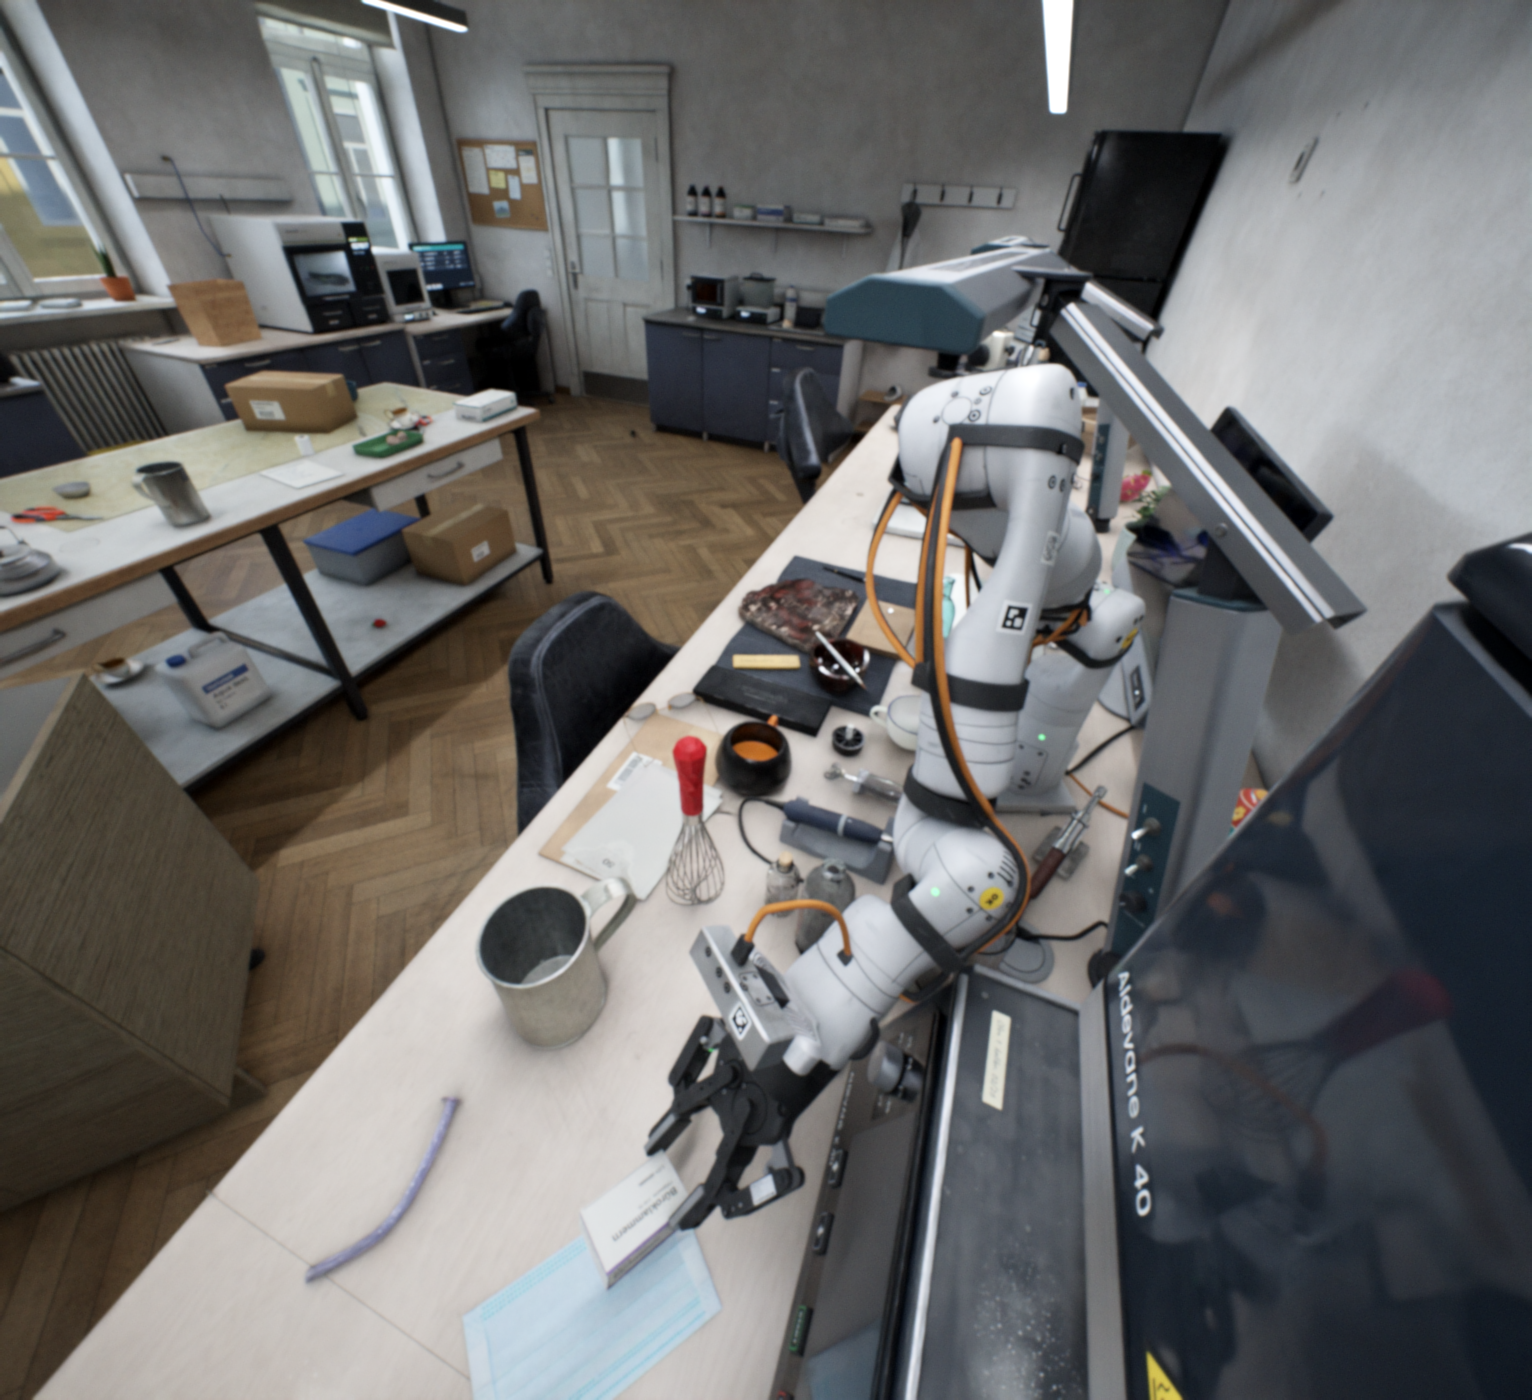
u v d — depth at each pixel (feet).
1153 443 1.760
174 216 11.694
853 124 13.120
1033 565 1.275
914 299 1.474
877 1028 1.425
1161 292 9.158
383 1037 2.006
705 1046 1.641
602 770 2.968
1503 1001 0.305
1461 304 2.680
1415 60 3.670
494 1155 1.777
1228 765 1.756
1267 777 3.108
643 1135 1.831
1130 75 11.258
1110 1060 0.702
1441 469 2.521
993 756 1.375
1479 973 0.320
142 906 3.669
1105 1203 0.619
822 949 1.506
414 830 6.249
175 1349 1.458
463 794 6.644
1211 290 6.571
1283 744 3.053
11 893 2.823
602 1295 1.556
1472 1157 0.299
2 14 9.884
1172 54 10.931
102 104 10.462
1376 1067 0.363
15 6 9.714
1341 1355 0.335
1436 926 0.351
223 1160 4.108
